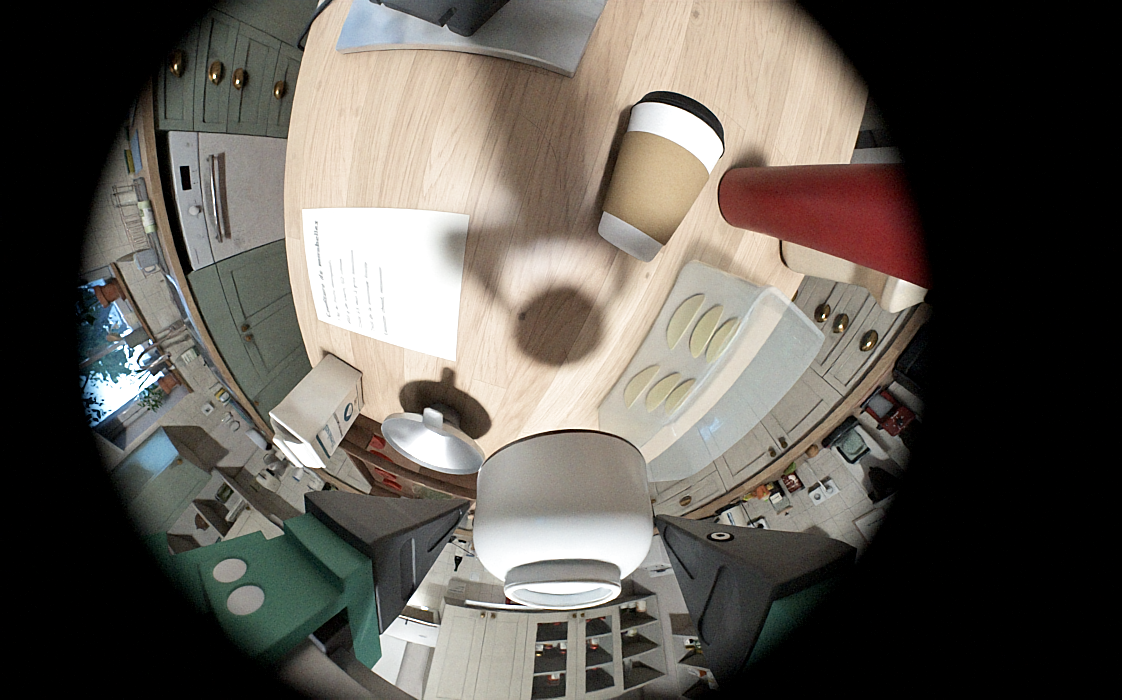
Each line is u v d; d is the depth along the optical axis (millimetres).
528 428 281
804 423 375
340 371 254
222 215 453
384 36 77
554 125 123
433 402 279
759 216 84
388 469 273
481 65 102
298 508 978
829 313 359
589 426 268
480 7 62
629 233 114
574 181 143
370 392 296
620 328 195
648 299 177
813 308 447
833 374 303
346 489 1003
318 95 107
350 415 264
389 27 72
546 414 263
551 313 197
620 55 82
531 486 61
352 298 216
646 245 114
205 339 477
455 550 1230
